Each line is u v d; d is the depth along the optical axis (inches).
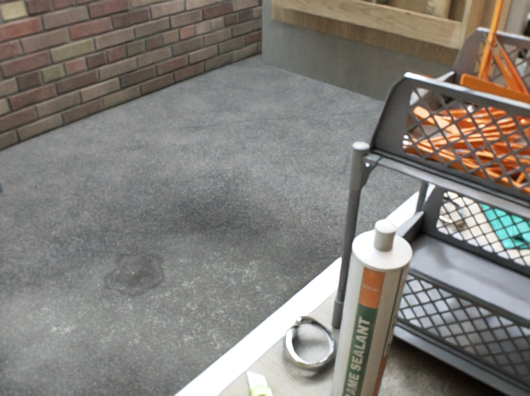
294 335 24.76
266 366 23.62
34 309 57.74
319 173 82.00
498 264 27.53
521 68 122.89
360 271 16.88
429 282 21.69
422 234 29.64
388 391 22.52
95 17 90.99
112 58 97.12
